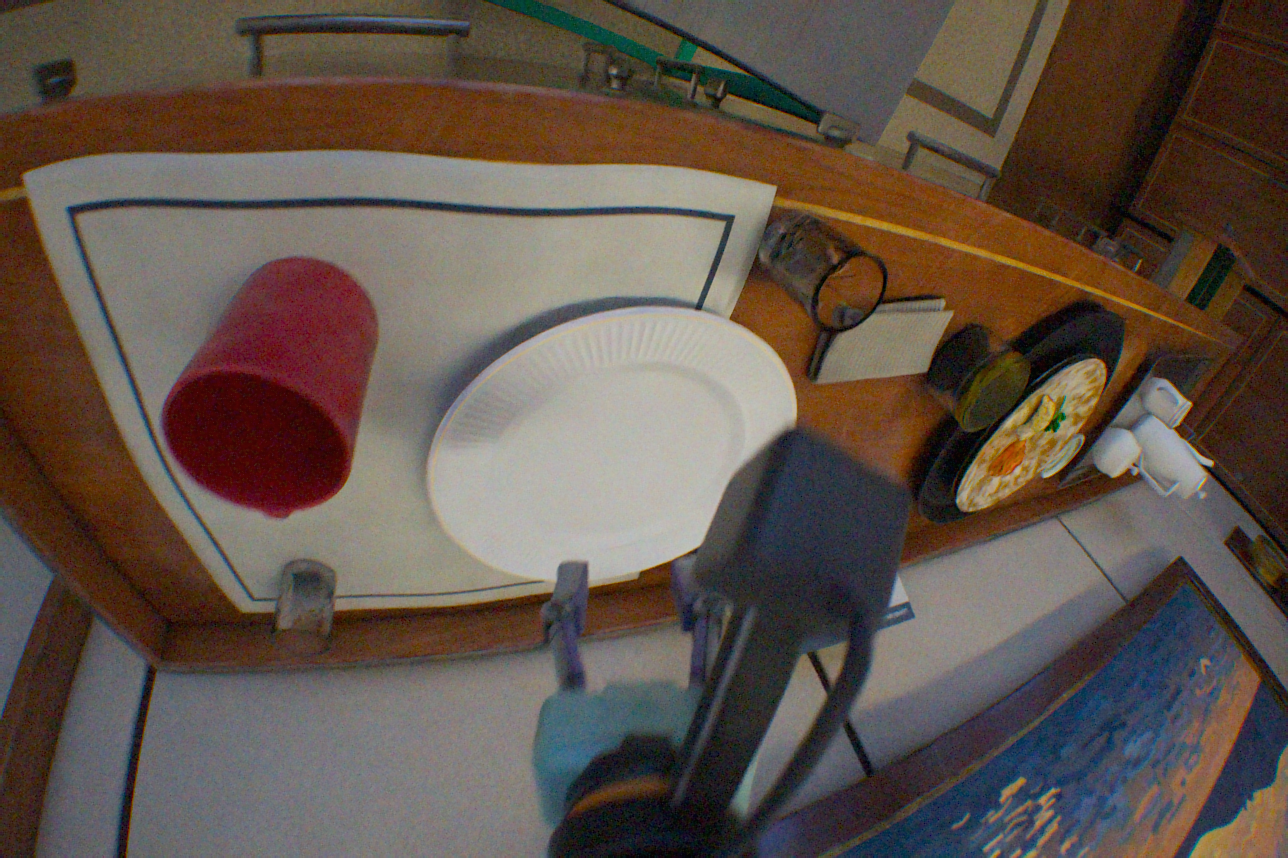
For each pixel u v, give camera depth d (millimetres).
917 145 387
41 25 413
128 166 147
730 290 303
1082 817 366
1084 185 1462
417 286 242
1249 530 1001
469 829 327
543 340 262
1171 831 339
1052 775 407
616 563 444
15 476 185
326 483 198
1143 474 734
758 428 377
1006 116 1192
